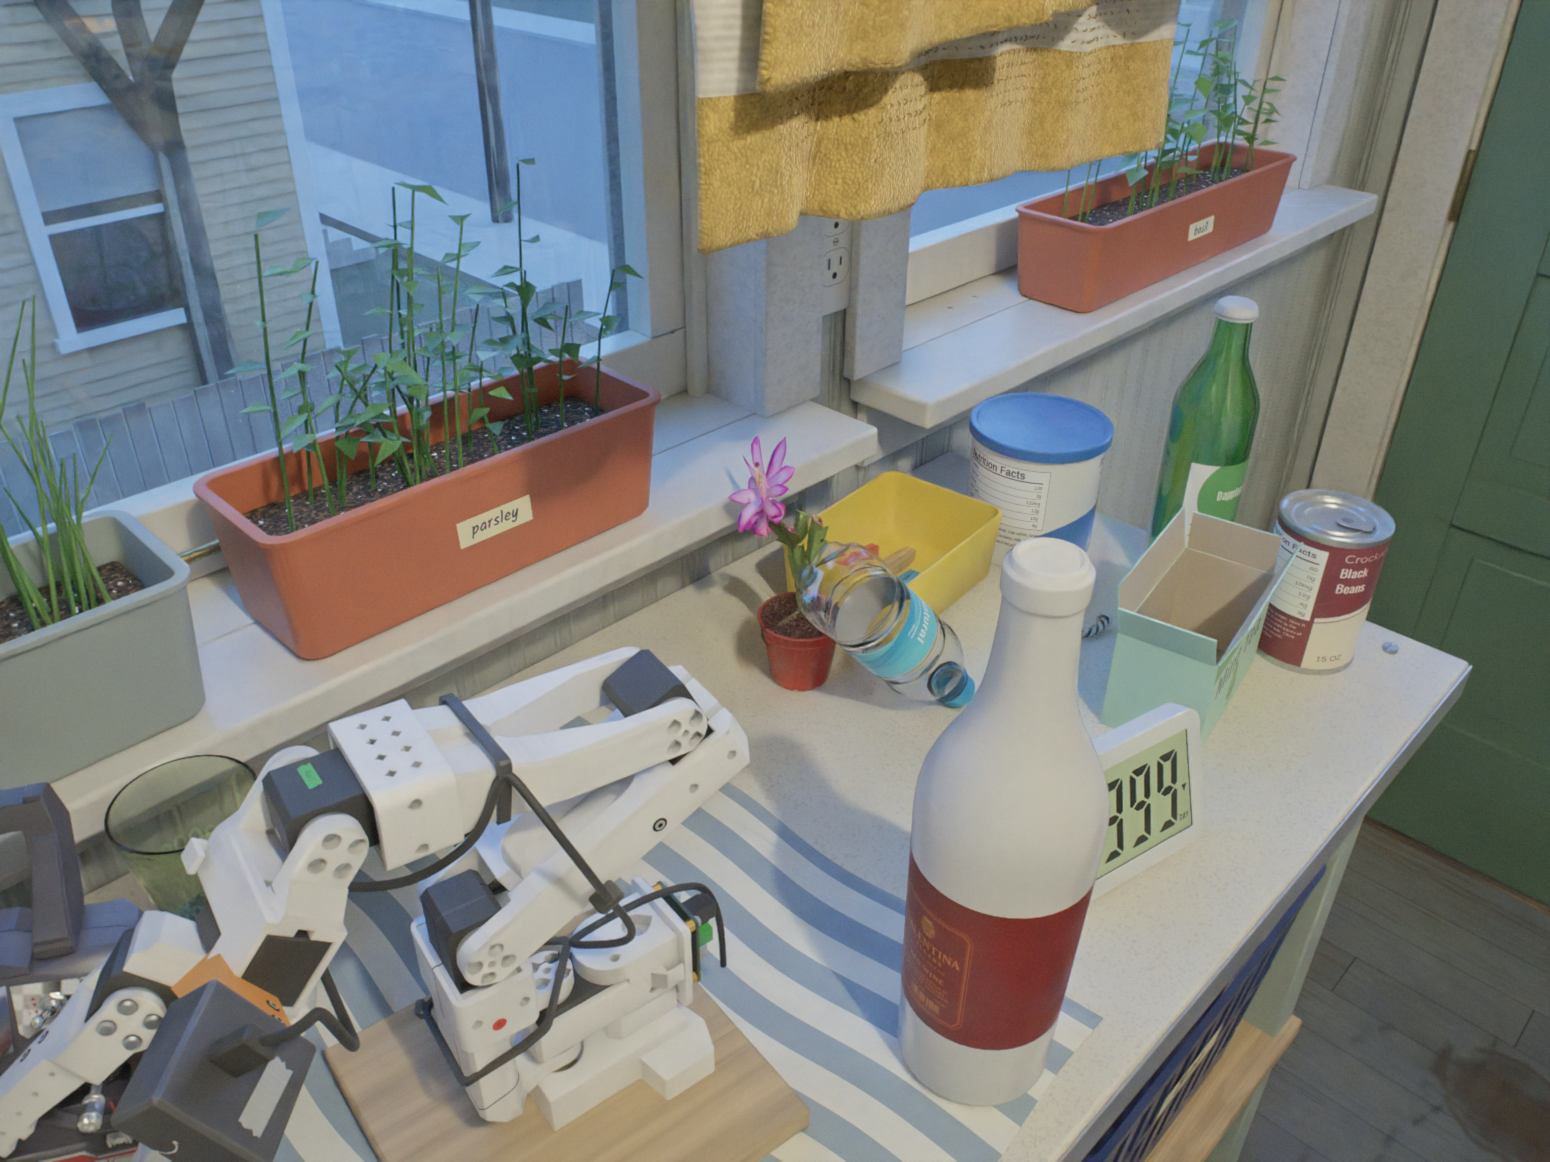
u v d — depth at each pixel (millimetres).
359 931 662
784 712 828
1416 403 1712
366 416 647
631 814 480
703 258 914
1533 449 1632
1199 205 1196
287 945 401
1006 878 488
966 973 524
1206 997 649
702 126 419
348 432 671
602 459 751
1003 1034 542
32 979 448
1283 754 796
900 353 1027
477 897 484
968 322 1113
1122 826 686
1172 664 768
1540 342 1581
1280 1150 1523
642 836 488
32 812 471
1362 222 1668
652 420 769
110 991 406
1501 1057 1638
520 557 738
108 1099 479
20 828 469
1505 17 1450
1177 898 690
